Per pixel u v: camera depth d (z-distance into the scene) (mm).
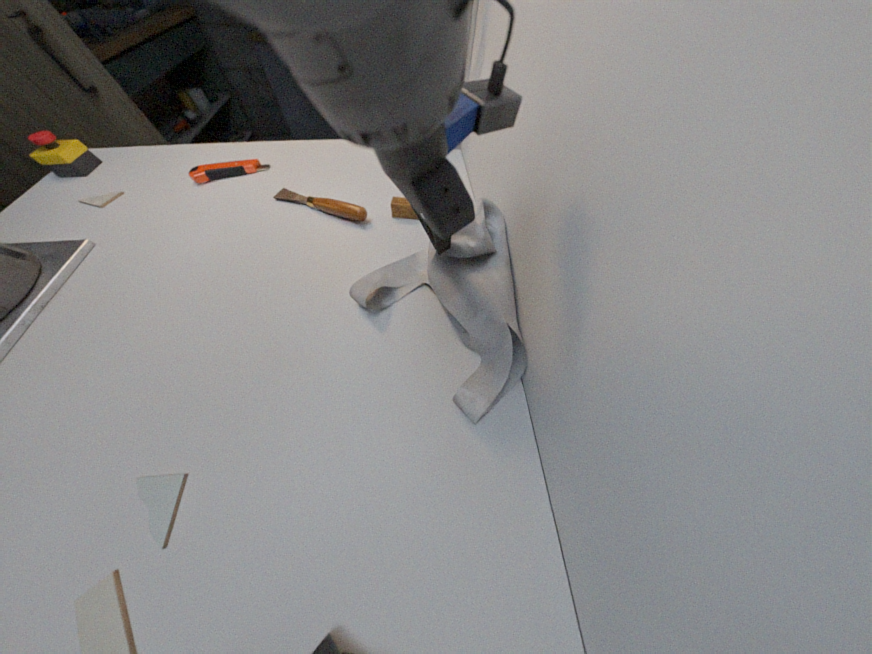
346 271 406
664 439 134
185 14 1402
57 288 360
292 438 281
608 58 155
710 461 111
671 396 130
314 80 105
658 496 138
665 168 126
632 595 156
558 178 222
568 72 195
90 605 198
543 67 231
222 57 1702
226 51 1676
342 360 331
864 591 69
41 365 303
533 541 245
